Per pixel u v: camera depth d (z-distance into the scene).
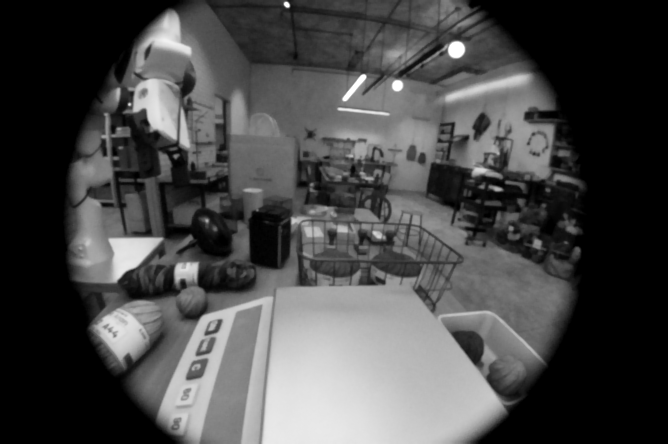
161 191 2.560
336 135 6.958
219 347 0.247
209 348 0.244
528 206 3.239
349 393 0.174
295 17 3.662
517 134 4.227
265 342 0.242
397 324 0.255
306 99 6.576
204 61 3.395
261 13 3.526
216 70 3.923
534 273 2.496
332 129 6.895
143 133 0.292
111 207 3.726
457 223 4.351
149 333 0.269
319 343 0.223
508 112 4.426
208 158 3.990
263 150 0.866
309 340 0.226
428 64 5.251
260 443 0.133
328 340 0.227
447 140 6.221
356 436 0.142
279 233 0.495
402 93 6.718
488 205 3.410
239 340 0.249
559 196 3.009
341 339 0.230
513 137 4.335
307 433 0.142
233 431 0.154
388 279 0.431
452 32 3.553
